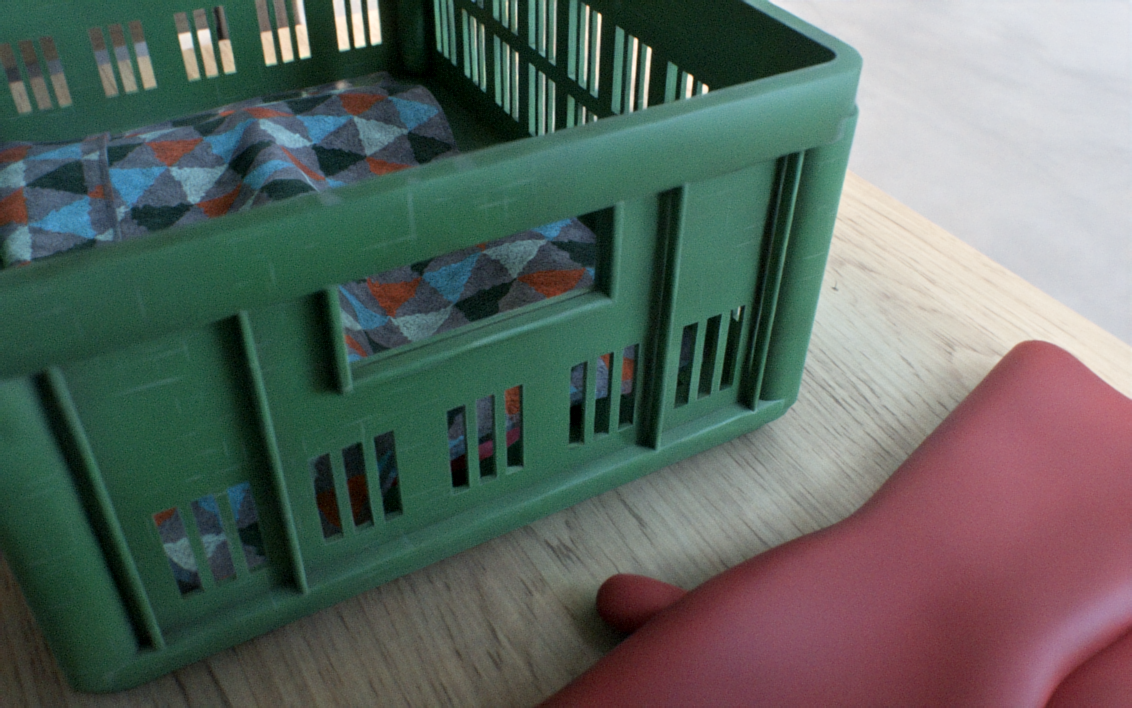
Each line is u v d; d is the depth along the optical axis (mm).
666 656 337
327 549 357
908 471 409
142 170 549
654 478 430
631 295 361
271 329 294
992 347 500
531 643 368
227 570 369
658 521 412
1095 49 1266
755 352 412
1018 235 942
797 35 367
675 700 329
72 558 297
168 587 331
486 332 331
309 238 275
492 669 359
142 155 558
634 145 313
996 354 496
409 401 337
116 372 277
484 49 608
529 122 584
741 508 418
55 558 294
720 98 325
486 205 298
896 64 1224
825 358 492
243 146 557
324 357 309
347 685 354
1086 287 881
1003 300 530
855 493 425
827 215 379
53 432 275
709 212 357
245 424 309
